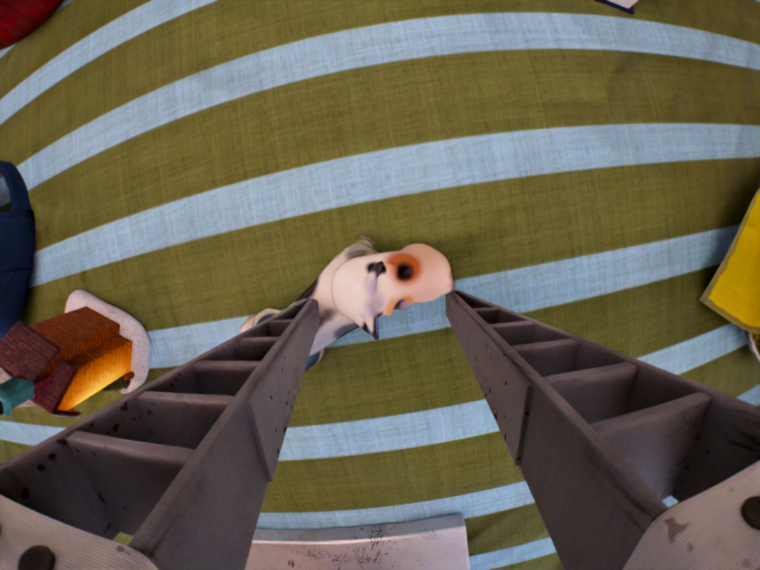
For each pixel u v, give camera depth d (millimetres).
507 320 96
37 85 180
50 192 194
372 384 209
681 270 196
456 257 197
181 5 174
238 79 183
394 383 209
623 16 171
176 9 175
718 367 206
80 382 149
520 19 175
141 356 200
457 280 199
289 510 226
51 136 187
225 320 205
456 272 198
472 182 191
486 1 174
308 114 187
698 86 175
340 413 212
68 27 173
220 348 78
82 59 178
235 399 53
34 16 150
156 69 181
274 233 197
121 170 192
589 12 172
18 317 192
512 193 191
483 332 83
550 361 70
